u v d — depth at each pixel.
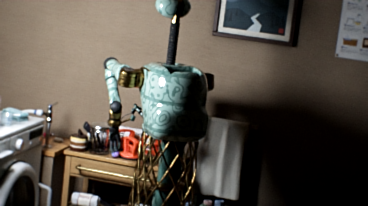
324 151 4.483
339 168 4.475
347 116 4.429
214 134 4.523
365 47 4.359
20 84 4.855
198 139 3.956
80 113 4.789
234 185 4.534
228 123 4.498
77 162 4.473
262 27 4.463
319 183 4.512
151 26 4.622
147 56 4.650
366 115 4.405
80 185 4.848
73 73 4.768
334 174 4.486
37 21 4.779
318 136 4.480
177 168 4.016
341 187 4.486
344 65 4.399
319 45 4.416
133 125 4.722
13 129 4.110
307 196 4.537
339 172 4.478
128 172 4.411
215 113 4.599
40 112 4.542
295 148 4.519
